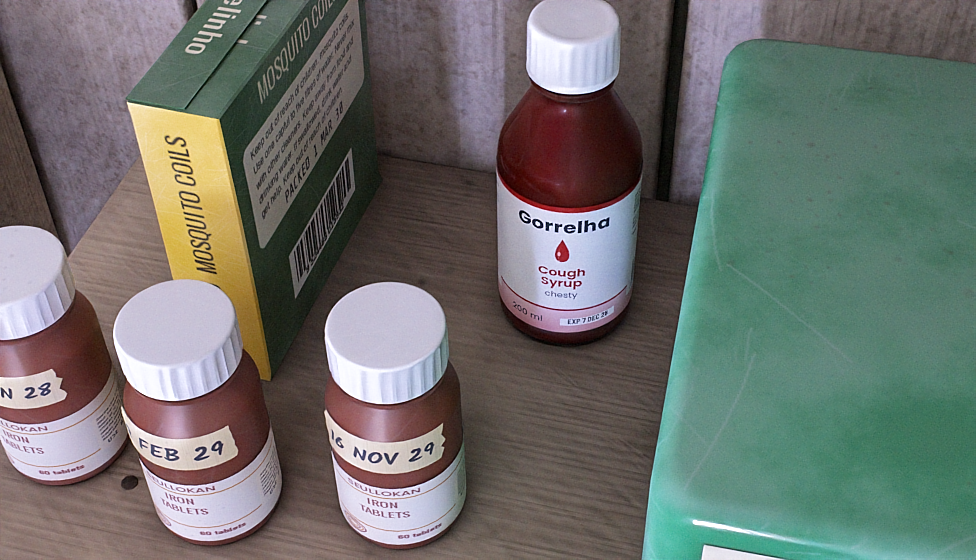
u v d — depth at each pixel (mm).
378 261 595
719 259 390
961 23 528
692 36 564
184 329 435
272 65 484
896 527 324
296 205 533
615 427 527
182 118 457
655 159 615
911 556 322
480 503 502
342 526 496
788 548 328
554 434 525
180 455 448
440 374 439
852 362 361
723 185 413
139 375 429
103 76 670
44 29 658
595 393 540
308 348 559
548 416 532
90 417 491
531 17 474
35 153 723
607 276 530
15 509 503
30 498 506
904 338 367
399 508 467
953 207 405
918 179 414
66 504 504
